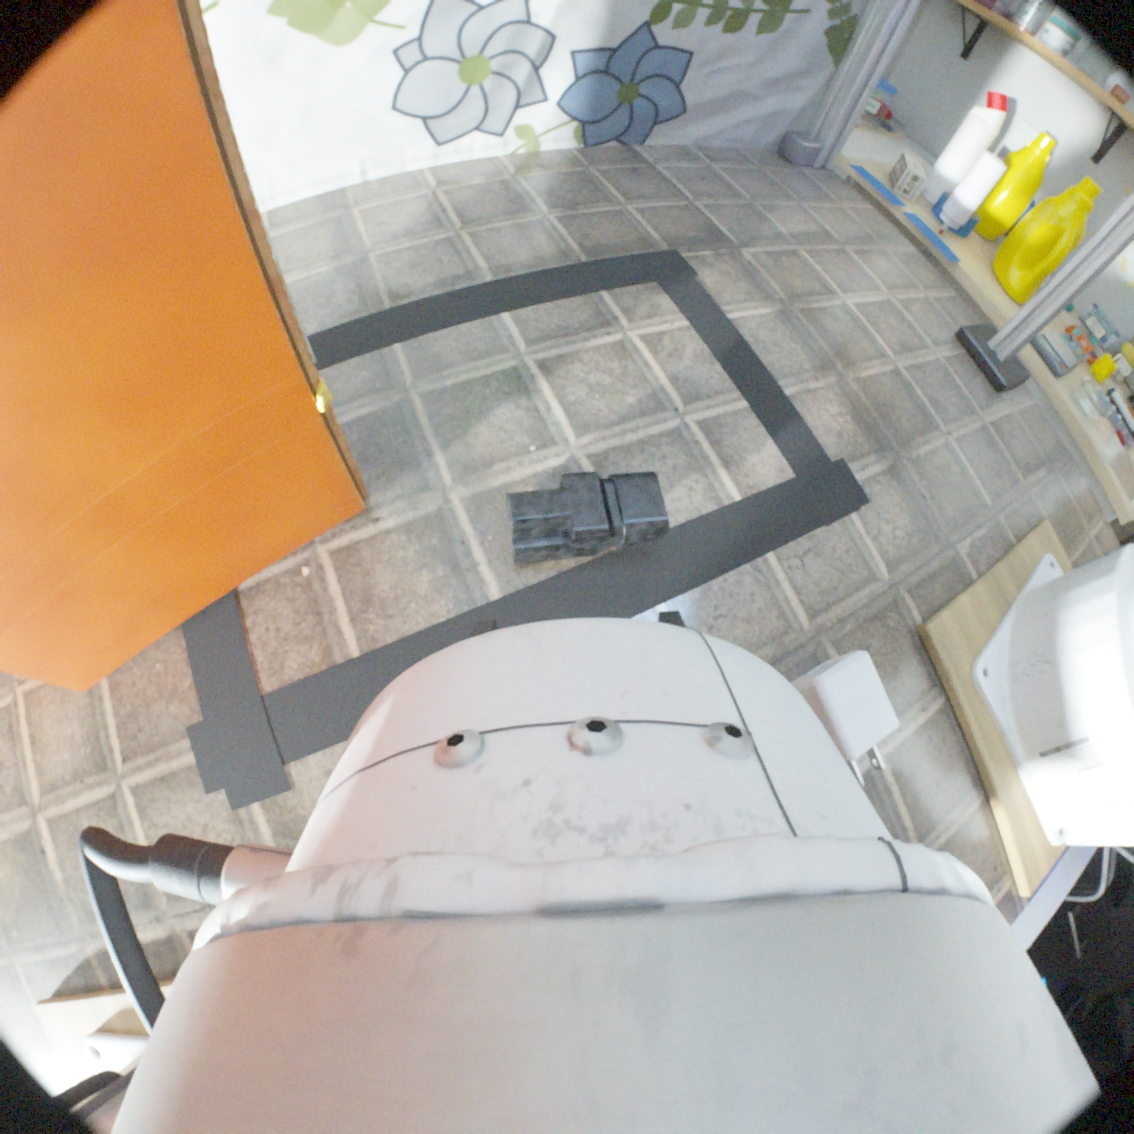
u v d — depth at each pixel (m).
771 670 0.069
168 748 0.158
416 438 0.218
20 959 0.104
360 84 0.216
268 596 0.185
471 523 0.208
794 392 0.261
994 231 0.696
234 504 0.141
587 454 0.227
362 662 0.183
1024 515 0.265
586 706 0.051
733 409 0.249
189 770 0.157
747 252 0.303
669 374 0.250
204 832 0.150
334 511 0.182
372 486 0.207
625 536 0.192
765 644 0.208
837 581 0.224
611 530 0.188
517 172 0.304
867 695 0.175
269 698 0.172
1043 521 0.258
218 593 0.171
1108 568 0.162
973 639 0.216
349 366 0.227
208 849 0.053
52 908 0.120
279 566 0.190
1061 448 0.304
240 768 0.161
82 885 0.128
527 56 0.240
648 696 0.053
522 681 0.057
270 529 0.164
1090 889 0.190
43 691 0.152
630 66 0.269
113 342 0.073
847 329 0.291
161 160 0.052
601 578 0.208
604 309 0.261
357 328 0.235
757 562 0.221
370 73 0.211
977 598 0.225
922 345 0.304
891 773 0.196
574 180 0.308
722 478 0.233
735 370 0.258
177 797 0.152
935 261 1.078
